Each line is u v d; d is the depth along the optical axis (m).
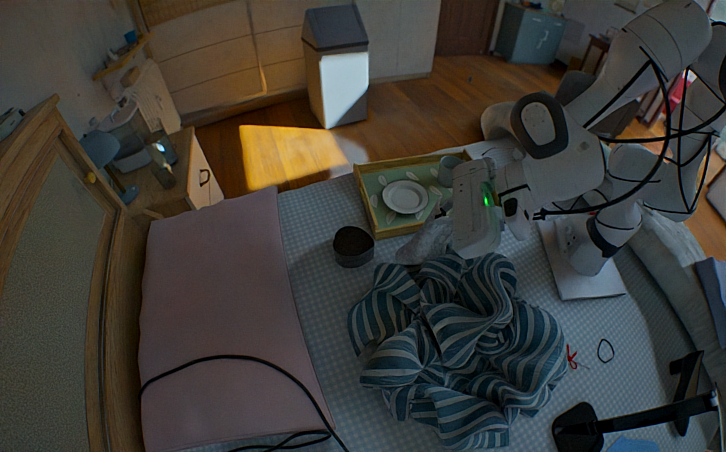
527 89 2.622
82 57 0.718
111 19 0.937
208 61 1.730
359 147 1.865
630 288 0.662
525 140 0.378
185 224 0.668
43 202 0.386
